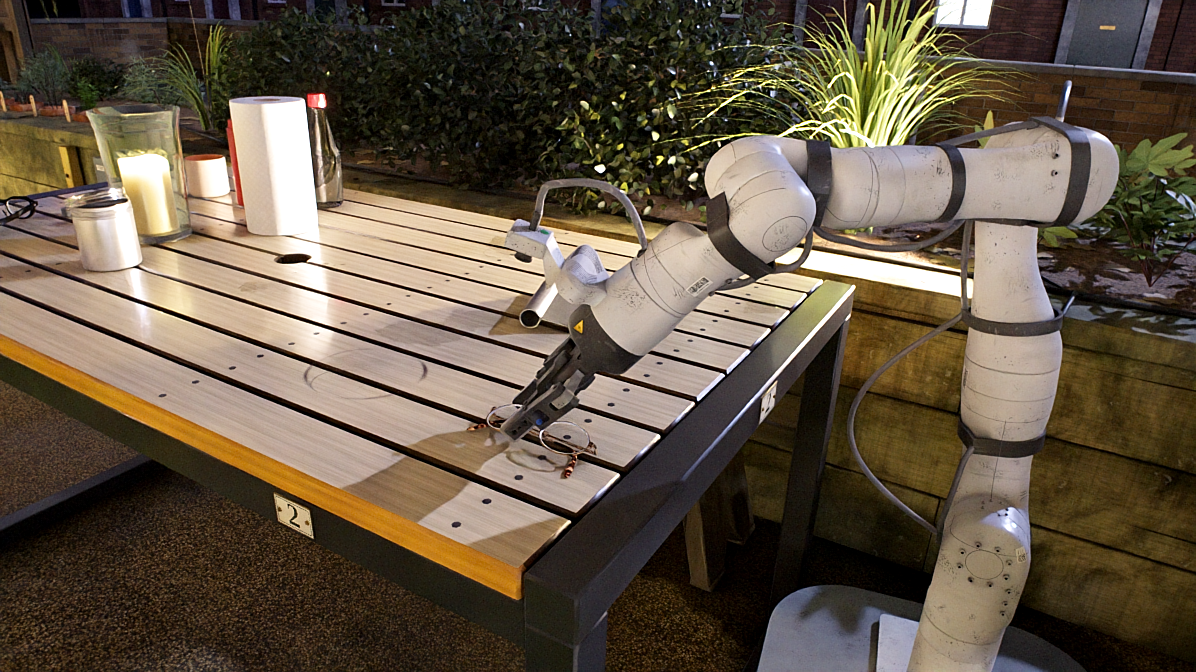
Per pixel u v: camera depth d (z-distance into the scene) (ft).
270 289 3.714
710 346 3.240
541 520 2.112
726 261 2.067
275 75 8.534
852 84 5.276
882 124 5.642
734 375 2.988
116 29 33.399
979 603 2.829
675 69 6.470
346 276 3.916
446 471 2.361
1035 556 5.179
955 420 5.166
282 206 4.489
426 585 2.157
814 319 3.562
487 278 3.956
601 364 2.264
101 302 3.490
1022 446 2.685
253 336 3.190
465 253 4.338
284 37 8.418
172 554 5.574
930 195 2.143
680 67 6.455
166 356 3.014
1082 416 4.740
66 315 3.360
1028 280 2.549
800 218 1.967
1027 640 3.721
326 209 5.160
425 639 4.916
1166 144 5.025
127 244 3.896
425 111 7.016
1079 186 2.234
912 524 5.560
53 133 9.752
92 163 9.674
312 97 4.900
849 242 2.203
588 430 2.569
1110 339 4.448
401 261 4.172
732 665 4.798
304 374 2.866
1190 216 4.977
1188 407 4.425
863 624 3.799
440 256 4.276
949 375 5.079
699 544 5.307
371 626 5.002
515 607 1.986
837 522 5.871
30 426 7.143
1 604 5.039
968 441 2.767
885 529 5.686
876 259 5.536
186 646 4.783
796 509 4.479
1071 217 2.289
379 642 4.879
